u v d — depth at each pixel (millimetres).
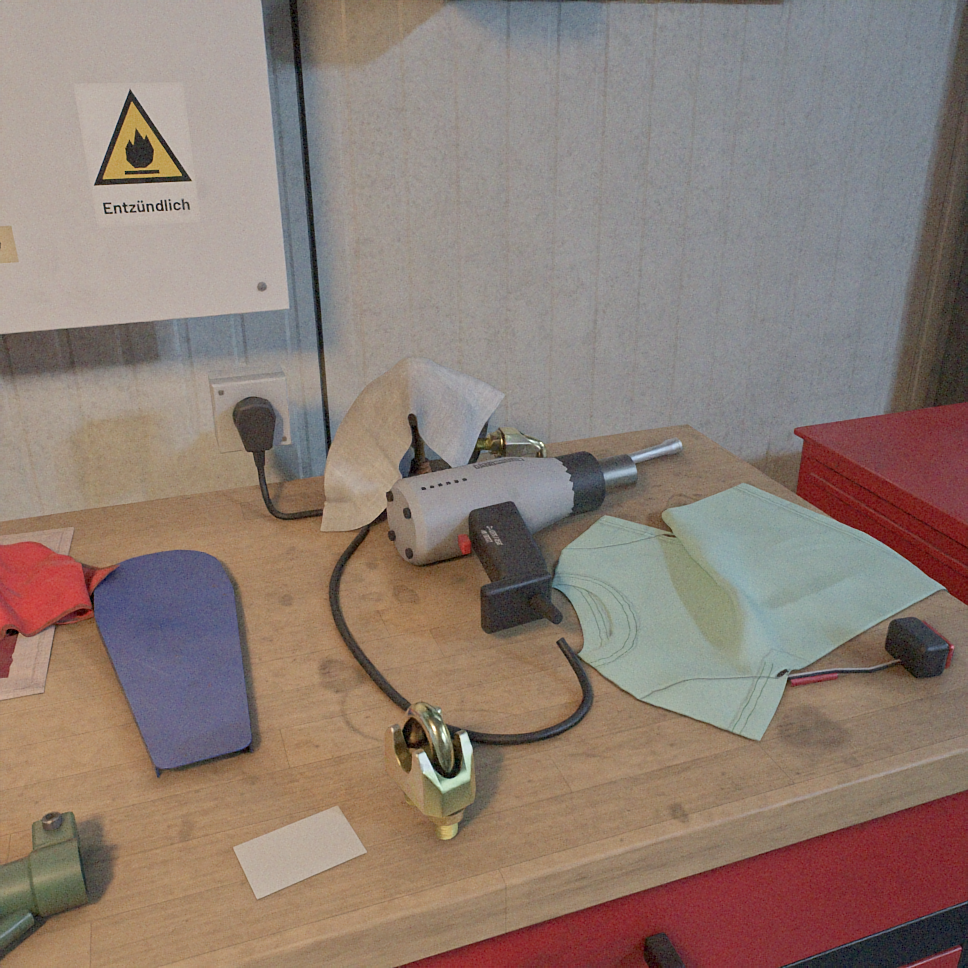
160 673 696
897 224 1371
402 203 1118
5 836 570
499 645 752
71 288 877
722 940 663
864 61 1252
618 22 1120
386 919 516
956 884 740
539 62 1107
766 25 1185
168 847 562
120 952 497
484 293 1195
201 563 845
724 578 798
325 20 1013
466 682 708
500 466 874
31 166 828
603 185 1193
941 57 1289
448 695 694
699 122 1205
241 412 920
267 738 651
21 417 1065
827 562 866
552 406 1293
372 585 836
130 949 499
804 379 1423
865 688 700
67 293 878
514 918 550
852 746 642
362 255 1124
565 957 611
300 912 520
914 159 1338
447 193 1130
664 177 1218
